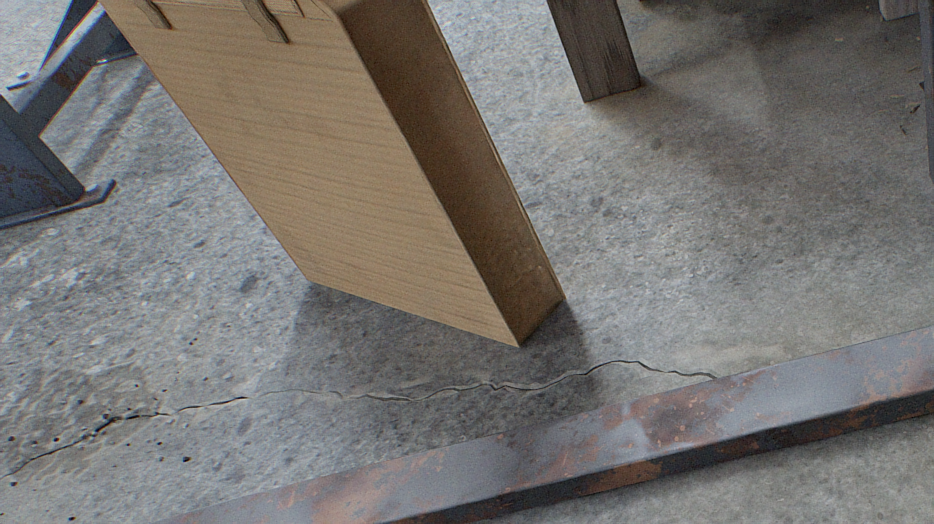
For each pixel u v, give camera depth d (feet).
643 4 4.804
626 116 4.058
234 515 2.759
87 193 4.640
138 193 4.598
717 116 3.892
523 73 4.566
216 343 3.566
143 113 5.281
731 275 3.168
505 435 2.728
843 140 3.569
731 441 2.534
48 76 4.643
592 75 4.129
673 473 2.609
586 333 3.128
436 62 2.541
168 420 3.291
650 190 3.626
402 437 2.979
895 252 3.063
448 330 3.304
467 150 2.731
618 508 2.589
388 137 2.543
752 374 2.668
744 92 3.977
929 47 2.805
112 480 3.149
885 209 3.228
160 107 5.286
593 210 3.619
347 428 3.066
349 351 3.348
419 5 2.439
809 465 2.545
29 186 4.580
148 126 5.139
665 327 3.061
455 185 2.734
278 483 2.960
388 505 2.644
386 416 3.064
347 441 3.023
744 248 3.252
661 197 3.577
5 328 3.991
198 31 2.654
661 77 4.229
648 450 2.561
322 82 2.508
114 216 4.485
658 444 2.568
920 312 2.850
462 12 5.262
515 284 3.069
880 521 2.374
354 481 2.741
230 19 2.513
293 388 3.273
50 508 3.121
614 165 3.808
